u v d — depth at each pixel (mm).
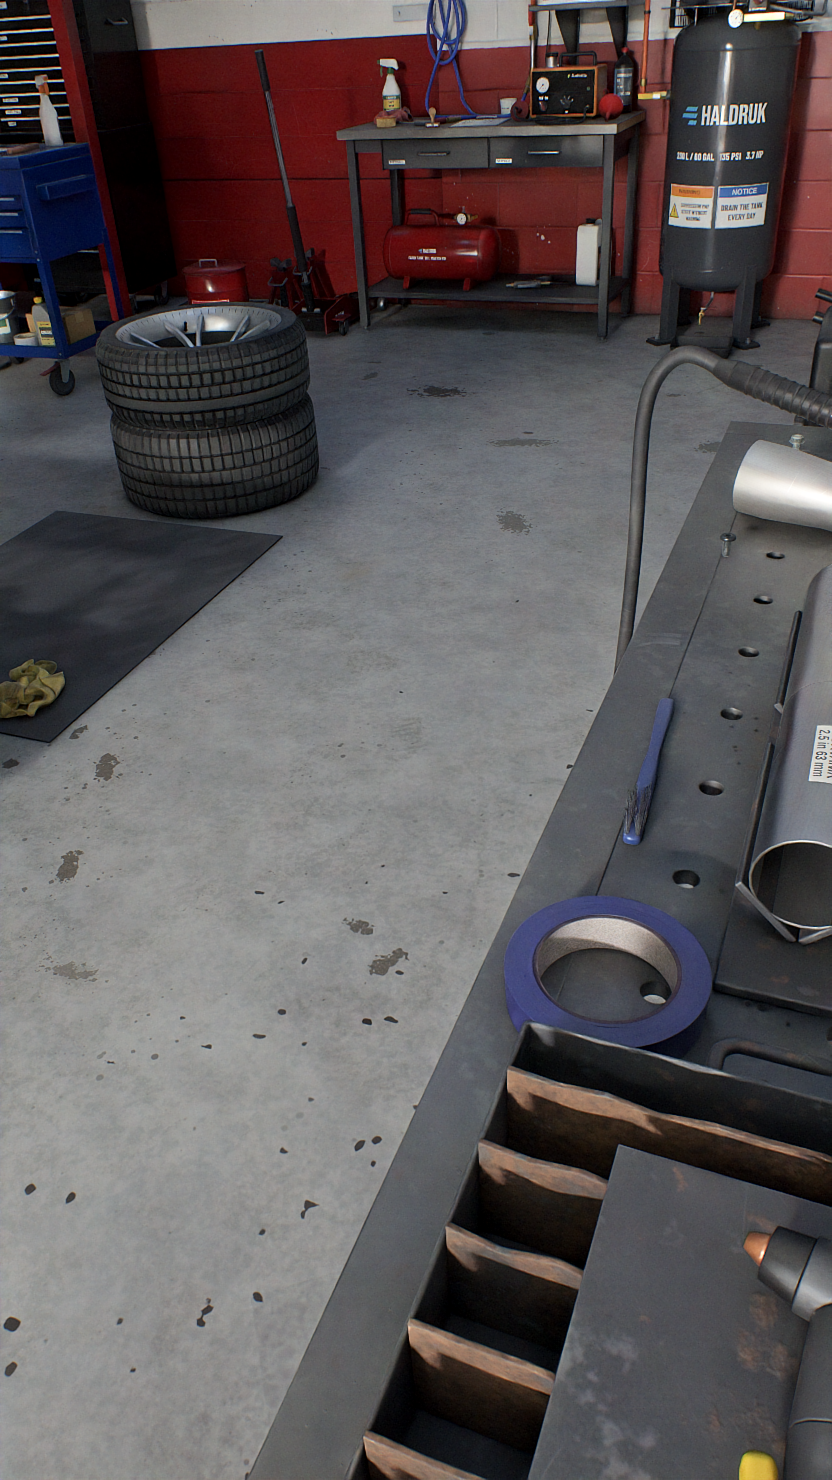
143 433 3387
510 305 5653
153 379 3240
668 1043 550
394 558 3176
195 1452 1220
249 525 3442
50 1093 1643
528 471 3704
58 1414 1261
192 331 3681
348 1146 1538
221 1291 1373
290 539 3333
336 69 5370
